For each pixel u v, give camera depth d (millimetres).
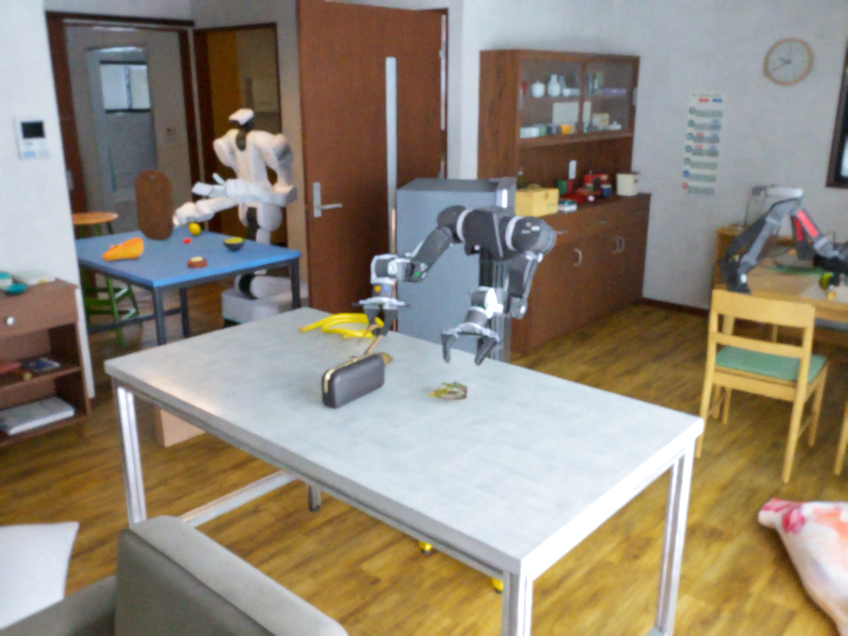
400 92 4251
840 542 2486
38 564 2420
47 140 3510
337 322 2608
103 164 7568
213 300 5938
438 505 1485
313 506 2977
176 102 6407
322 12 3743
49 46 5231
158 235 4393
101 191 7629
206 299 5966
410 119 4352
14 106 3401
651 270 5710
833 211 4804
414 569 2636
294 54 5309
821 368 3339
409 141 4381
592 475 1599
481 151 4614
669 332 5160
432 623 2372
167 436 3530
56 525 2719
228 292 4710
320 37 3764
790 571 2624
